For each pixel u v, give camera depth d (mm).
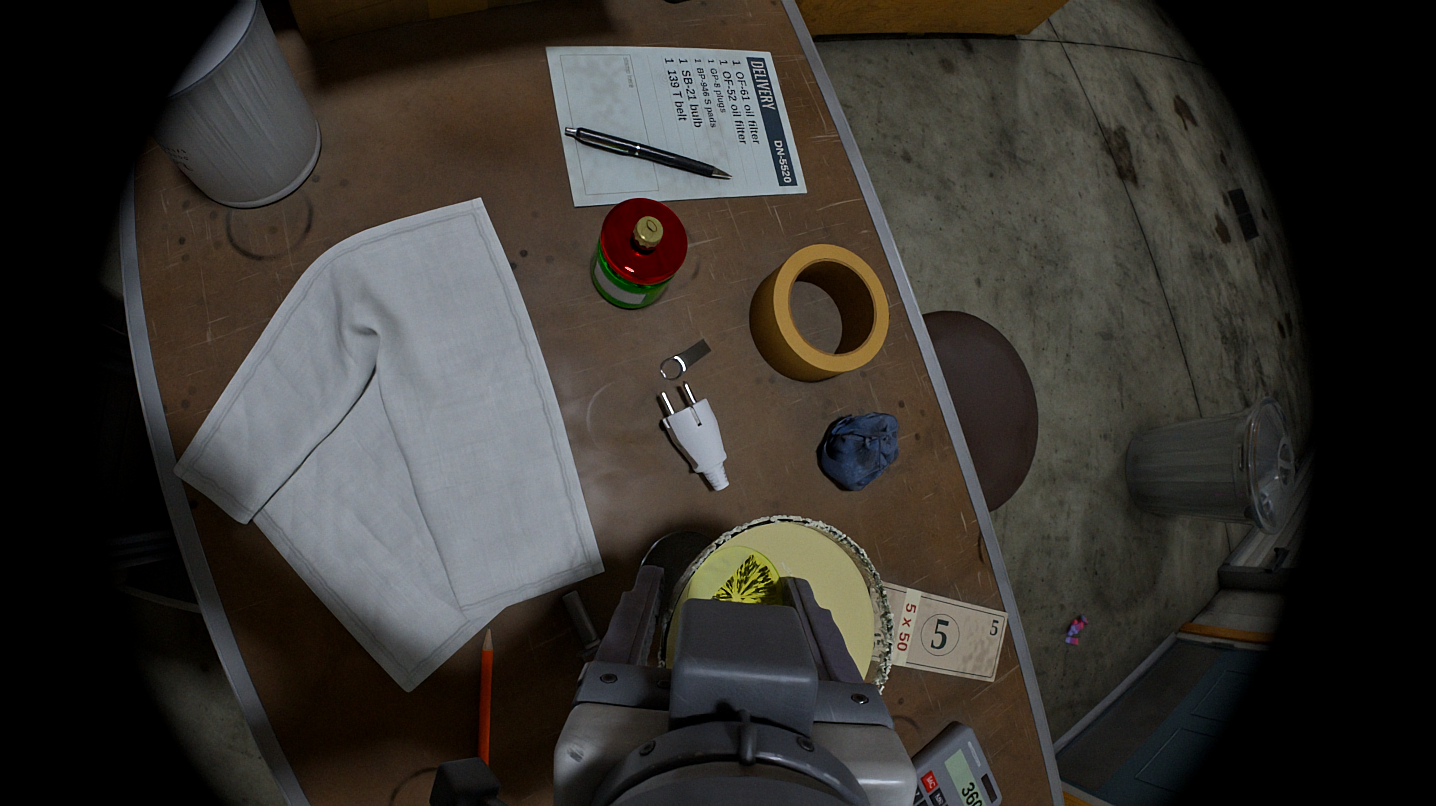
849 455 430
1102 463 1865
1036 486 1748
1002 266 1809
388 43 384
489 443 376
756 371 447
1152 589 1898
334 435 347
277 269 347
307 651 328
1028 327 1815
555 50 422
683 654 115
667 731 119
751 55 479
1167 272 2143
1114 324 1972
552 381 396
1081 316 1913
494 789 232
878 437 431
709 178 451
